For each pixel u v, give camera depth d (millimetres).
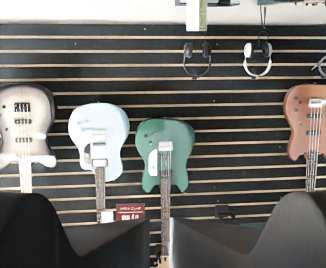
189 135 2775
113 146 2728
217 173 2972
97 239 61
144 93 2821
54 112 2654
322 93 2836
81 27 2703
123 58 2766
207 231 71
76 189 2872
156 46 2779
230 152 2958
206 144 2933
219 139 2933
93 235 66
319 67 2871
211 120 2904
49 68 2722
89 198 2907
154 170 2784
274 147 2990
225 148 2949
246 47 2766
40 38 2685
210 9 2799
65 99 2765
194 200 2984
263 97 2921
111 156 2737
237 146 2957
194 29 2295
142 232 90
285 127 2975
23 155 2671
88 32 2714
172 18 2780
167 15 2773
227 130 2944
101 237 64
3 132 2633
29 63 2702
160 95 2835
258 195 3035
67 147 2832
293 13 2869
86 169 2733
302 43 2891
